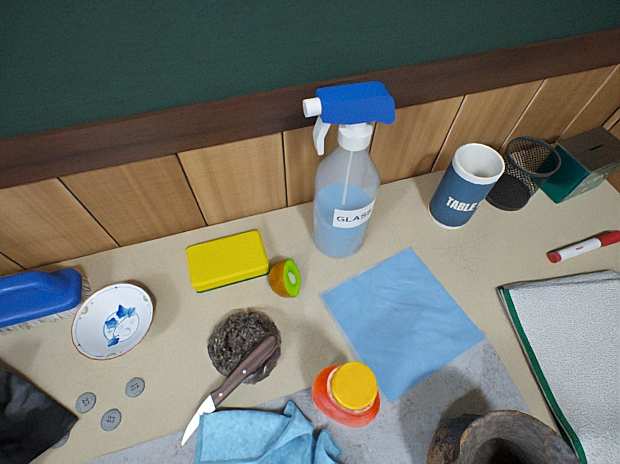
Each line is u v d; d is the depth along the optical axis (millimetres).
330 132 504
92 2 295
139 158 432
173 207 535
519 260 562
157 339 487
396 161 610
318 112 340
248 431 423
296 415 412
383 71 440
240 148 478
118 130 392
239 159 494
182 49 348
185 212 552
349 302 518
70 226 503
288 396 451
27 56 313
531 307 504
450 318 508
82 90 352
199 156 468
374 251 567
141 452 416
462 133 600
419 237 582
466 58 458
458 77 481
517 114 603
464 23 422
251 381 438
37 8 288
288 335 493
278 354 467
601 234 591
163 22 324
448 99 522
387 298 522
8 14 285
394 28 399
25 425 425
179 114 398
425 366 471
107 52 330
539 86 564
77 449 417
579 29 485
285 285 482
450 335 494
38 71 326
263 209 608
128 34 323
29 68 322
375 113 359
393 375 464
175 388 454
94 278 533
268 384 459
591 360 471
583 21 475
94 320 479
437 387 459
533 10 436
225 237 542
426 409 445
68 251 546
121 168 445
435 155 630
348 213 448
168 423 433
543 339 485
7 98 337
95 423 432
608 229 597
